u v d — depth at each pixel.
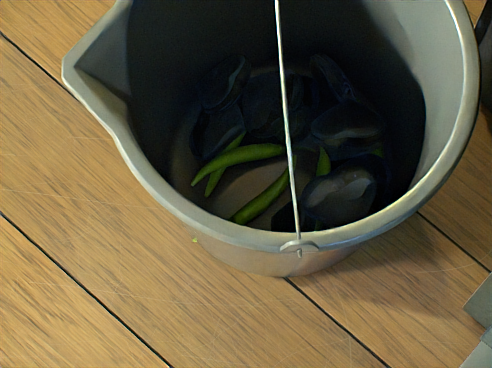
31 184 1.189
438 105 1.028
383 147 1.200
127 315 1.150
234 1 1.107
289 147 0.824
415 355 1.140
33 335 1.143
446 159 0.930
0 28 1.239
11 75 1.224
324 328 1.147
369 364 1.137
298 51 1.205
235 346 1.141
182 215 0.916
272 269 1.100
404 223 1.180
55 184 1.189
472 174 1.196
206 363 1.136
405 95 1.121
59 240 1.172
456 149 0.933
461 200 1.188
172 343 1.142
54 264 1.164
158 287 1.158
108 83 0.978
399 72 1.115
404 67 1.100
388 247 1.172
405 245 1.173
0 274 1.161
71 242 1.171
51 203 1.183
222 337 1.144
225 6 1.108
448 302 1.156
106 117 0.934
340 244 0.911
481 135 1.208
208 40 1.143
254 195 1.181
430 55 1.036
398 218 0.917
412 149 1.112
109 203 1.183
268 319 1.150
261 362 1.137
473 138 1.207
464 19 0.966
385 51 1.118
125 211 1.181
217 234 0.912
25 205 1.182
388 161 1.194
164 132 1.164
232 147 1.181
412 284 1.161
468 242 1.175
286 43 1.193
